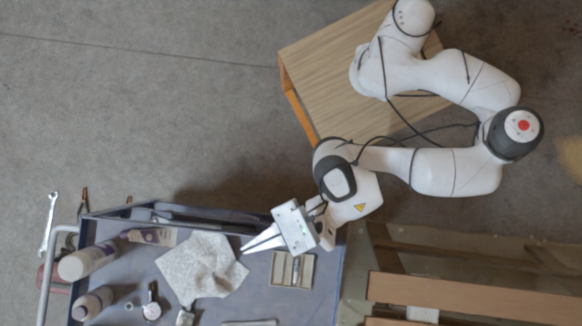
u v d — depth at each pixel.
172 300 1.442
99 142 2.291
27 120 2.292
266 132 2.292
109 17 2.301
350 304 2.276
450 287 1.519
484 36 2.300
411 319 1.534
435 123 2.293
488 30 2.301
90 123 2.292
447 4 2.303
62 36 2.299
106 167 2.288
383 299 1.518
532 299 1.519
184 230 1.445
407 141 2.291
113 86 2.295
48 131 2.291
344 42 1.547
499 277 2.278
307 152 2.290
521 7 2.303
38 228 2.283
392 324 1.517
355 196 1.139
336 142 1.204
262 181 2.287
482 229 2.284
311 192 2.287
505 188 2.287
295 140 2.291
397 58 1.155
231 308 1.441
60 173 2.288
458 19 2.302
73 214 2.284
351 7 2.303
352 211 1.148
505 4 2.303
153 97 2.294
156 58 2.298
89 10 2.302
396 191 2.287
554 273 1.971
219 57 2.298
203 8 2.302
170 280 1.438
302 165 2.289
